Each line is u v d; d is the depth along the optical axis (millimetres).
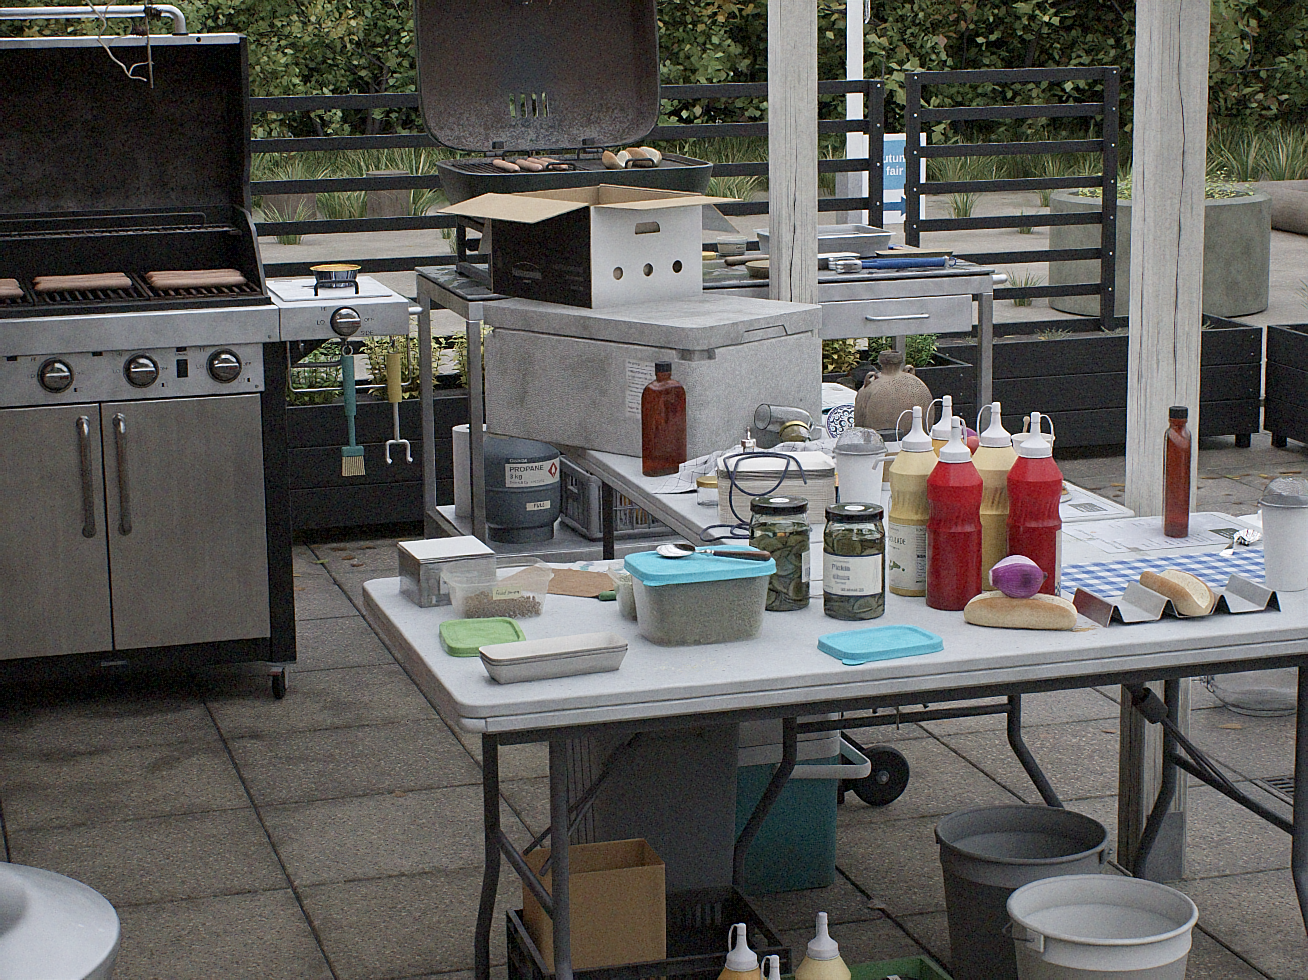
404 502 7837
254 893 4920
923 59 20055
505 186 6364
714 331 5034
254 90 19303
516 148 6984
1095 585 4080
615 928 4241
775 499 3962
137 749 5819
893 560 4034
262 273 6089
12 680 6019
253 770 5658
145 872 5039
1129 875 4956
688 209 5405
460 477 6924
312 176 17821
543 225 5369
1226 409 9019
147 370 5891
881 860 5051
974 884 4305
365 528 8014
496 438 6599
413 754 5755
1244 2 18883
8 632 5969
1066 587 4069
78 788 5553
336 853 5132
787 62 6349
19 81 6351
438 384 8241
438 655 3731
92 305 5902
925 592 4024
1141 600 3909
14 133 6426
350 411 6031
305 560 7604
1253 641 3810
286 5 19836
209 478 6033
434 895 4896
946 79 8956
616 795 4429
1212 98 20579
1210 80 19617
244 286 6115
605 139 7080
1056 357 8800
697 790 4470
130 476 5981
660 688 3561
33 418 5895
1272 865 4994
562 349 5244
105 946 1218
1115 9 20031
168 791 5525
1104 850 4319
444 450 7842
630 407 5142
